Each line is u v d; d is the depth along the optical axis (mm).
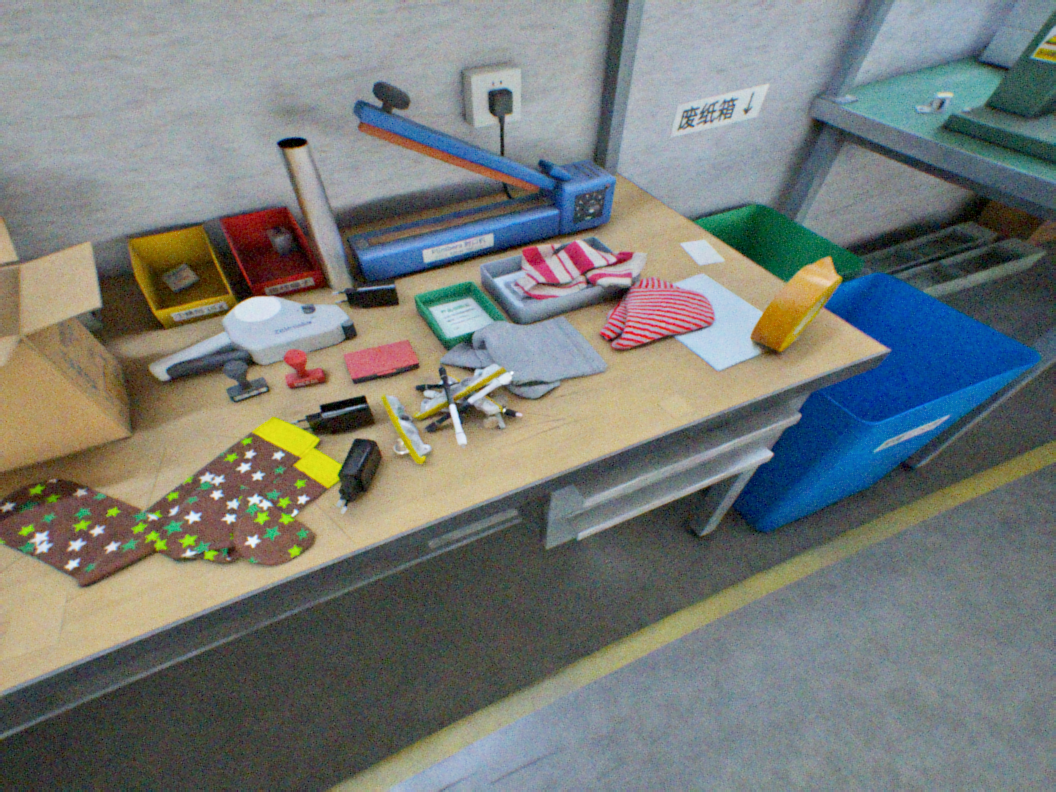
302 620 1271
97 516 635
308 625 1264
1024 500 1465
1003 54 1335
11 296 669
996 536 1398
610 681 1178
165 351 821
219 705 1163
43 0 695
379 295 864
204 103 822
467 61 923
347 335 824
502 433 710
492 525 1210
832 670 1193
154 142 833
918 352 1254
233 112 843
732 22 1074
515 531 1412
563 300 844
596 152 1160
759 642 1229
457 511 634
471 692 1167
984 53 1361
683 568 1342
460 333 833
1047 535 1401
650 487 893
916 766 1090
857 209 1718
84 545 612
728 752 1098
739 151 1329
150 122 814
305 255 977
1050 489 1487
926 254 1806
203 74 797
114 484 666
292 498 645
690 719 1133
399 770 1083
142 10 730
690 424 716
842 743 1110
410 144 802
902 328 1263
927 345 1231
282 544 604
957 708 1153
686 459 789
